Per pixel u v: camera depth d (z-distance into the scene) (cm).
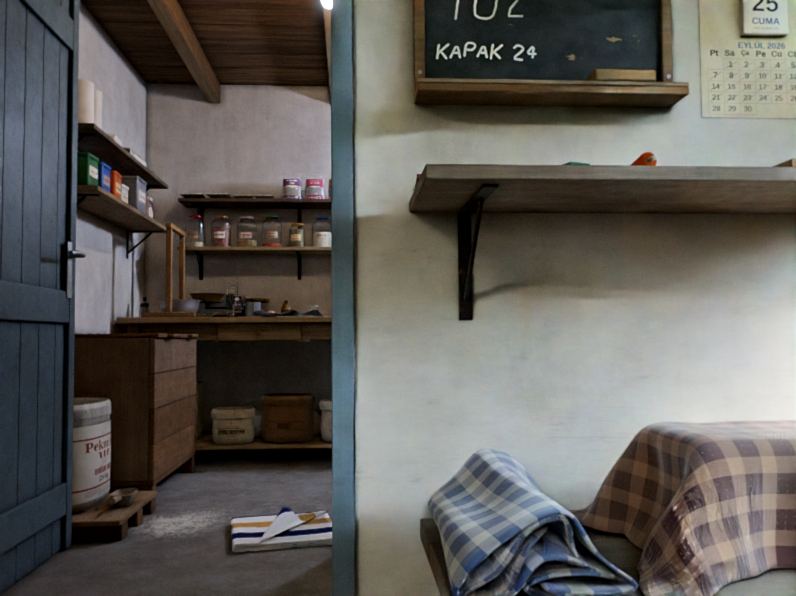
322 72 450.9
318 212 471.0
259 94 472.4
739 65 131.1
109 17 372.4
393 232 125.6
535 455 125.3
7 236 204.8
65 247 246.6
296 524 262.5
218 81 463.7
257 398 462.3
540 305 126.7
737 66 131.1
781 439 94.5
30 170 219.7
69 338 245.9
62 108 244.5
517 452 125.1
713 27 131.1
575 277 127.3
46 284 231.0
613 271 127.8
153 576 216.1
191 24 381.3
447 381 124.9
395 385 124.3
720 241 129.4
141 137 456.2
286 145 471.8
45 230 230.4
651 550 90.4
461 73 126.9
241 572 219.2
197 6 360.4
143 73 450.5
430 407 124.5
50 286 234.1
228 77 458.4
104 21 377.0
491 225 126.8
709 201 117.4
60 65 243.0
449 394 124.8
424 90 119.7
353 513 121.6
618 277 127.8
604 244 128.0
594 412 126.3
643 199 115.3
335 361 122.7
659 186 105.4
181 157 467.0
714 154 130.2
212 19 375.5
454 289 125.8
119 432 306.2
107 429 281.3
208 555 236.7
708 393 127.8
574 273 127.4
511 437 125.2
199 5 359.3
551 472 125.3
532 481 106.3
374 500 123.1
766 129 131.0
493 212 126.3
